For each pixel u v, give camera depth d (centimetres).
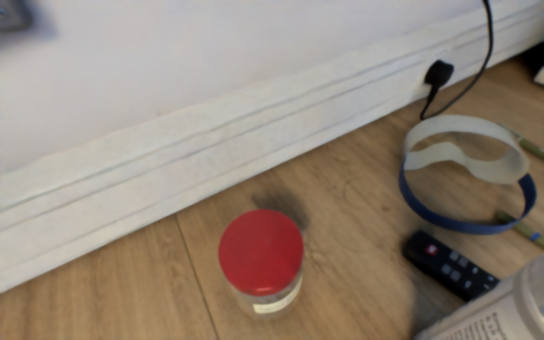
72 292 32.0
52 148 25.7
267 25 28.9
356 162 43.9
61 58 21.8
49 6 19.5
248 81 32.1
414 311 28.4
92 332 28.9
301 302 29.7
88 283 32.7
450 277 28.8
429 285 30.1
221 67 29.2
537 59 63.3
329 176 42.1
